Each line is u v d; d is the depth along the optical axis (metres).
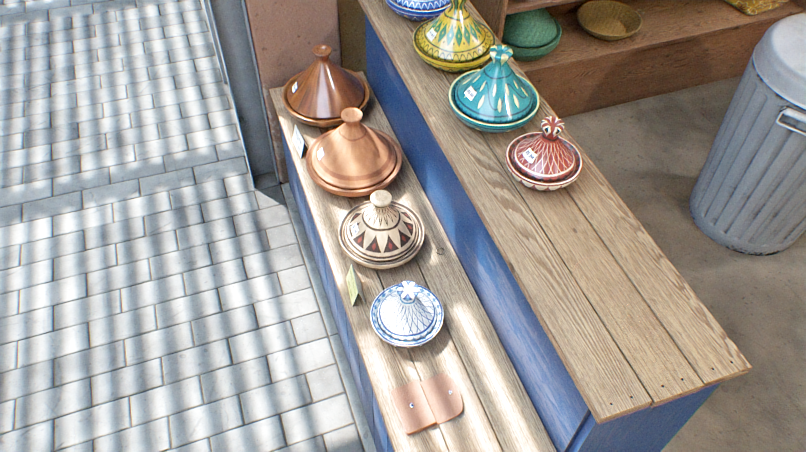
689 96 2.815
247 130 2.277
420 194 1.779
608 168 2.517
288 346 1.981
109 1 3.193
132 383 1.893
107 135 2.575
